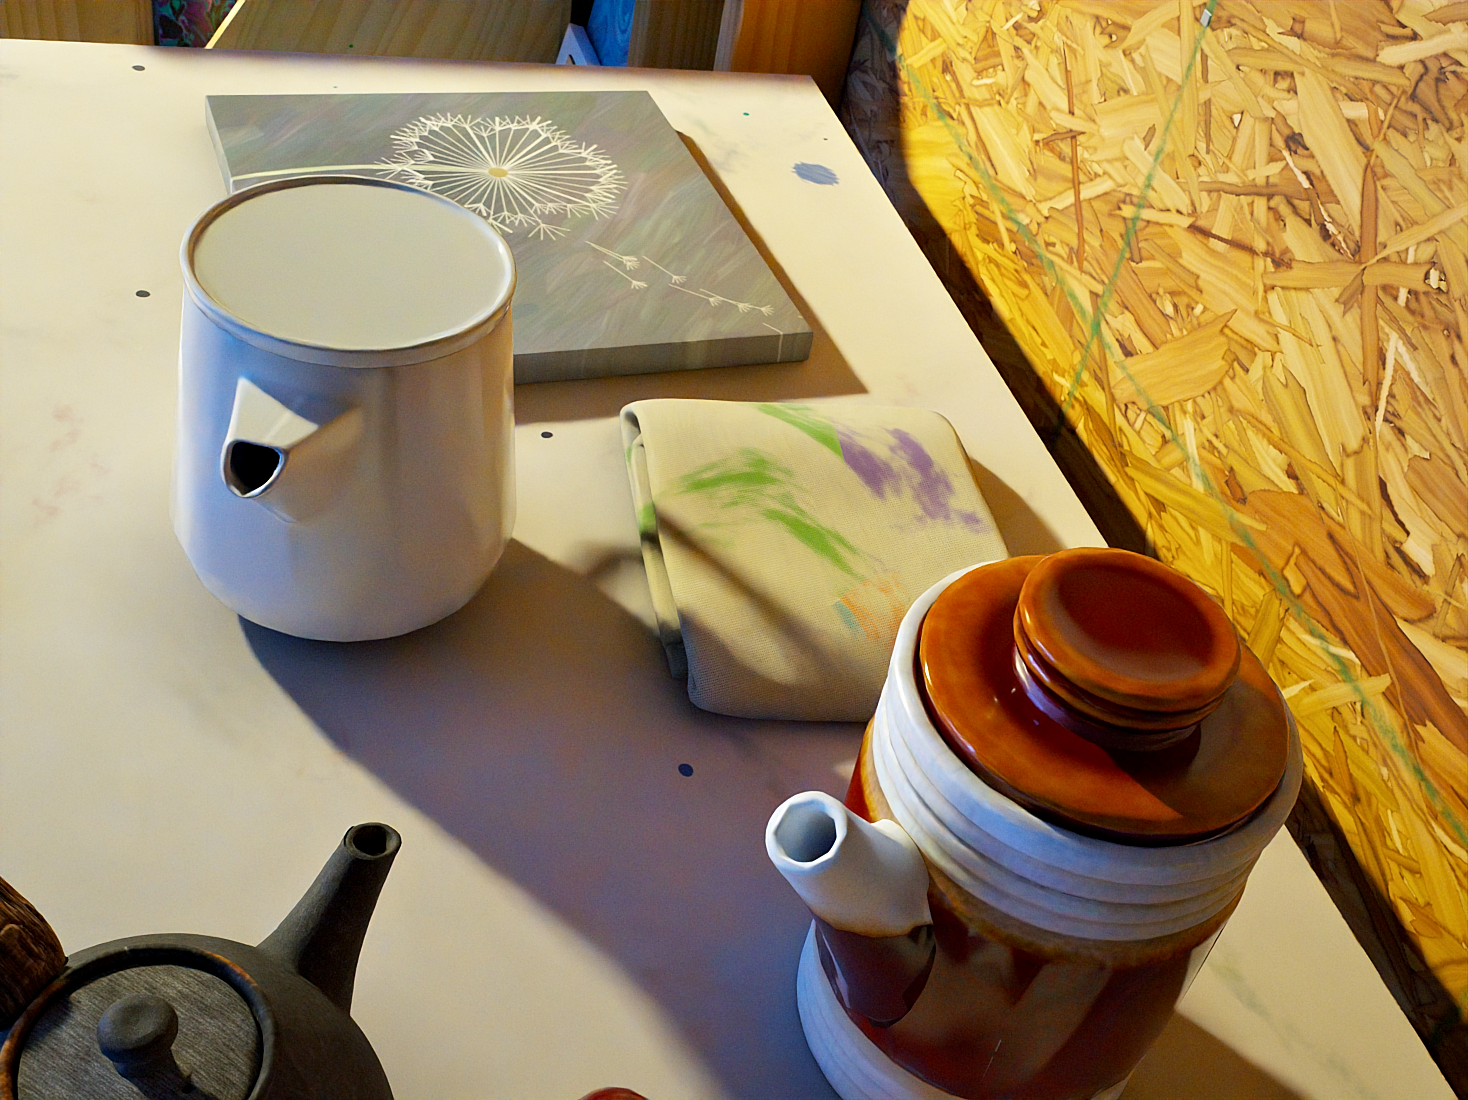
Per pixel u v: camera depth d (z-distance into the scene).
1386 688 0.670
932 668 0.439
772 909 0.567
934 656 0.443
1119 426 0.853
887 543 0.695
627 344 0.778
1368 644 0.679
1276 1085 0.550
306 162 0.850
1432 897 0.650
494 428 0.590
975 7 0.983
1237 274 0.751
